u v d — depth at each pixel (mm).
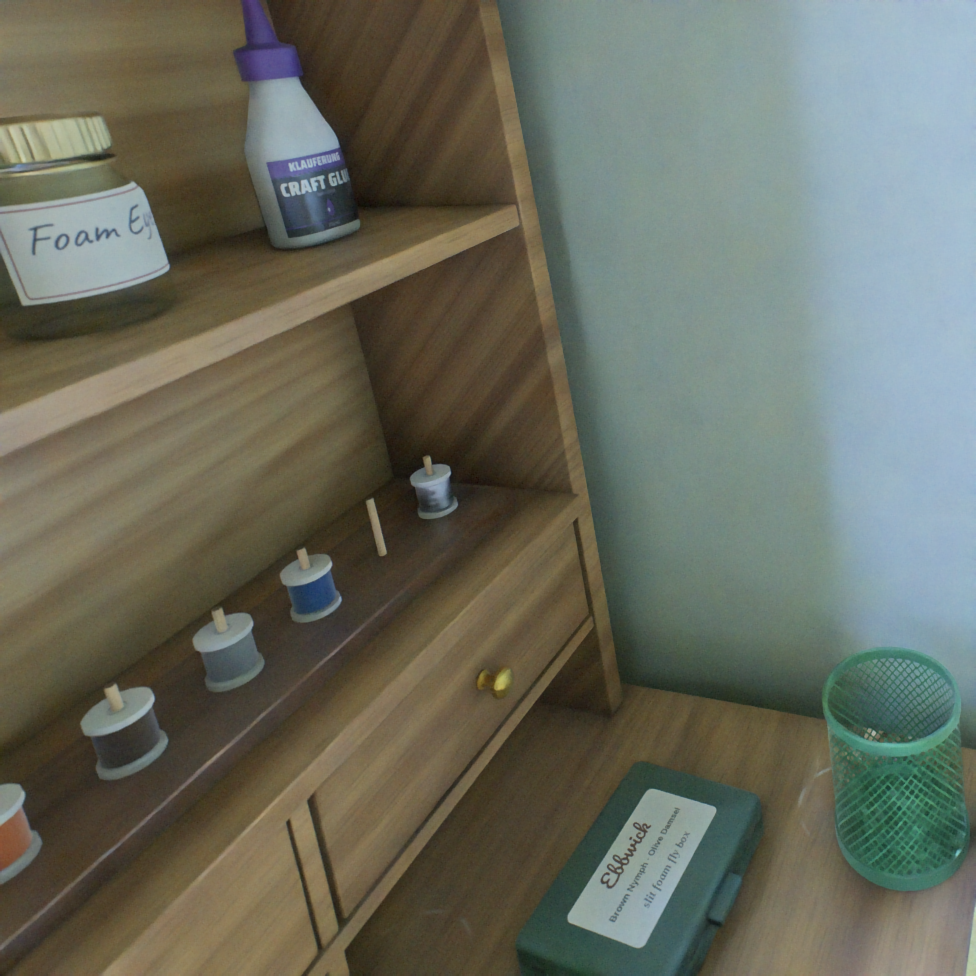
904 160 570
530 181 614
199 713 484
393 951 580
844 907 568
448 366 669
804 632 715
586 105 632
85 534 524
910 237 585
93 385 369
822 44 564
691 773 669
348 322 679
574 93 632
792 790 647
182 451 570
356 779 495
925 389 615
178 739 469
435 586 580
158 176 554
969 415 611
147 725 457
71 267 410
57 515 511
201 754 458
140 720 454
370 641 538
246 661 501
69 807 441
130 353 391
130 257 425
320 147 541
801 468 668
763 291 632
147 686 530
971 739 694
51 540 509
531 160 661
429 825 547
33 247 404
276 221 533
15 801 412
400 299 664
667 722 716
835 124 577
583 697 731
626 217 650
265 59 516
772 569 706
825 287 616
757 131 596
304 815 469
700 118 607
